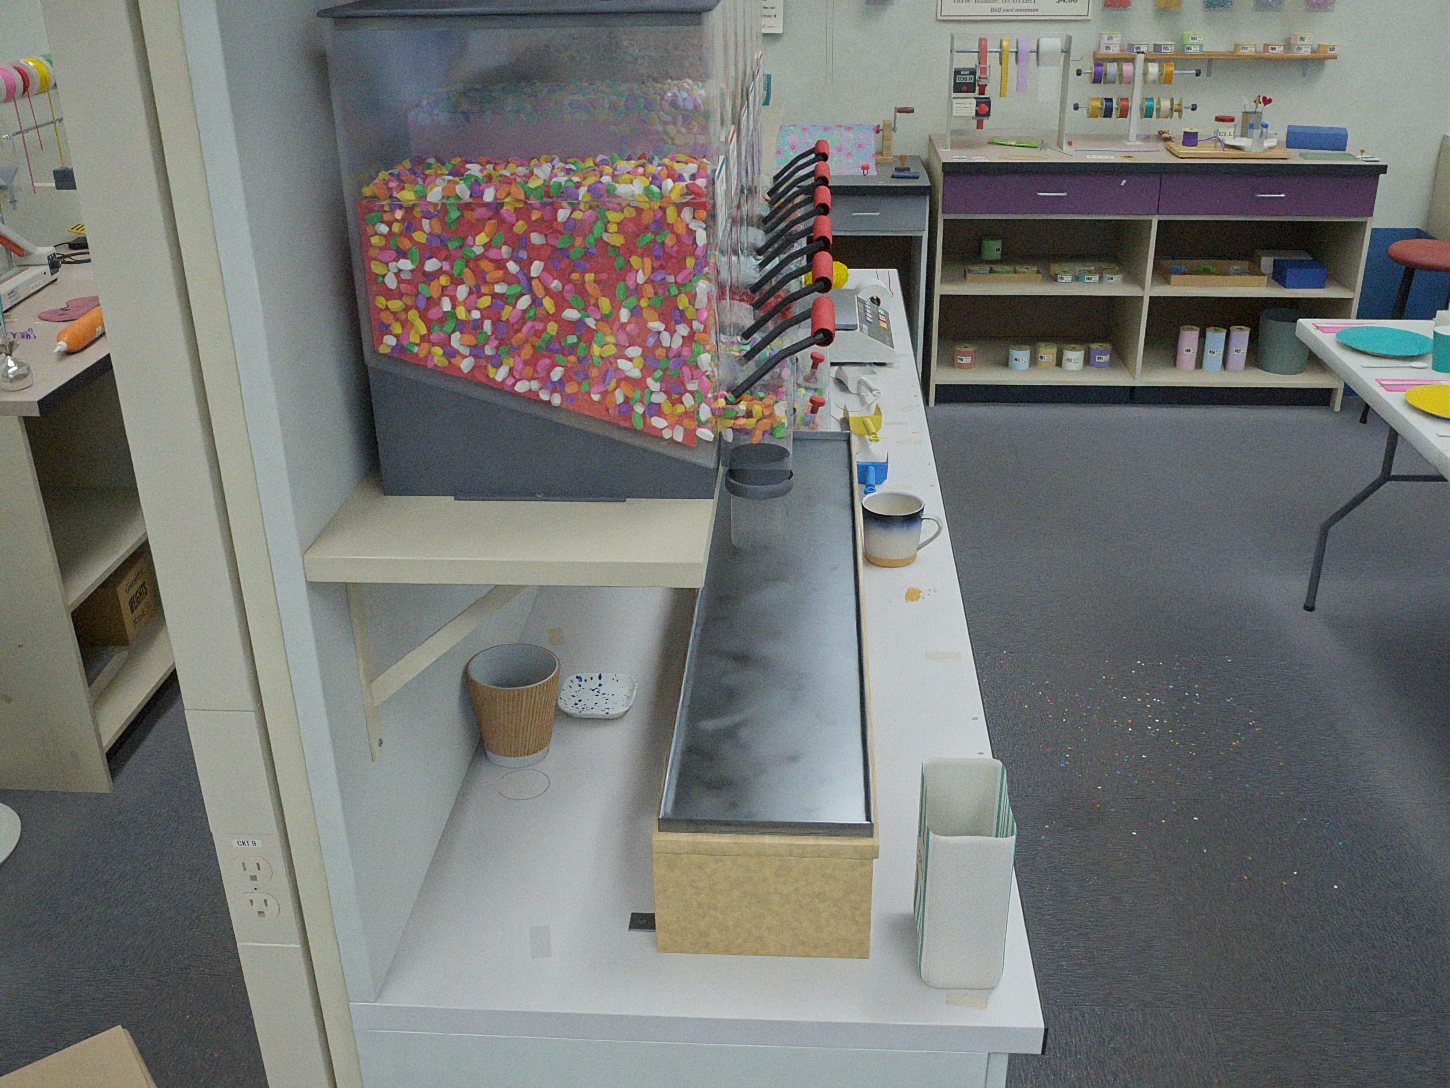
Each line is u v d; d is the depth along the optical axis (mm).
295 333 1008
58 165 3797
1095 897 2620
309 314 1036
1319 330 3407
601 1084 1238
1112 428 4875
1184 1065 2238
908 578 1949
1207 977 2420
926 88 5136
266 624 1059
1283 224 5255
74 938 2548
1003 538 4068
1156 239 5311
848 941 1250
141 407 986
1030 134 4947
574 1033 1213
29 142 3650
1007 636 3538
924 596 1899
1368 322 3467
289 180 990
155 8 869
